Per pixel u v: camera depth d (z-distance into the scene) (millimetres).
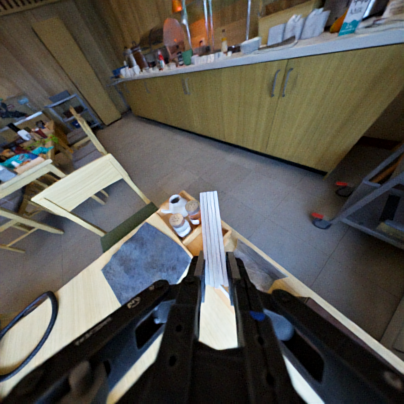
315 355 56
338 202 1007
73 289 360
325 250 850
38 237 1658
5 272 1440
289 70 833
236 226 1096
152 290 72
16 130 2314
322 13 812
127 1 2206
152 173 1878
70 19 2923
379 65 621
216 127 1669
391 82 626
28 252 1539
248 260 294
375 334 614
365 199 609
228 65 1083
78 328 300
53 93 3304
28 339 313
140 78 2213
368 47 618
